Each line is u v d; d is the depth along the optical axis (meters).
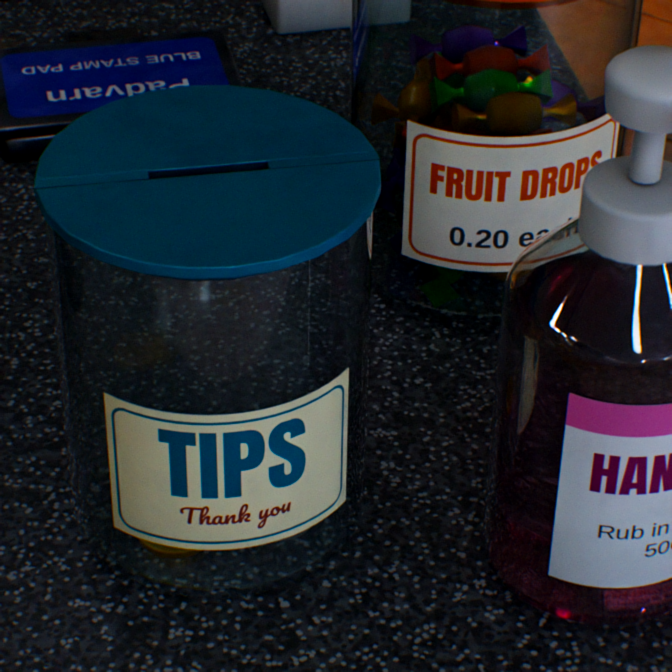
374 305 0.714
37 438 0.648
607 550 0.554
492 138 0.652
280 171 0.545
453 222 0.675
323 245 0.516
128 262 0.509
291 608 0.585
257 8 0.906
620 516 0.546
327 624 0.580
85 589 0.590
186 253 0.511
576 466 0.539
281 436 0.549
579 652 0.572
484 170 0.660
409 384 0.676
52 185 0.537
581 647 0.574
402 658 0.569
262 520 0.566
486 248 0.679
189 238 0.516
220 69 0.820
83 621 0.579
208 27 0.890
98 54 0.829
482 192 0.665
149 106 0.573
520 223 0.674
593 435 0.530
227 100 0.577
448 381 0.677
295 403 0.545
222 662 0.567
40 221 0.756
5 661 0.566
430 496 0.628
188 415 0.538
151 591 0.590
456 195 0.668
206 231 0.519
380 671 0.565
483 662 0.568
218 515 0.561
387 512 0.621
